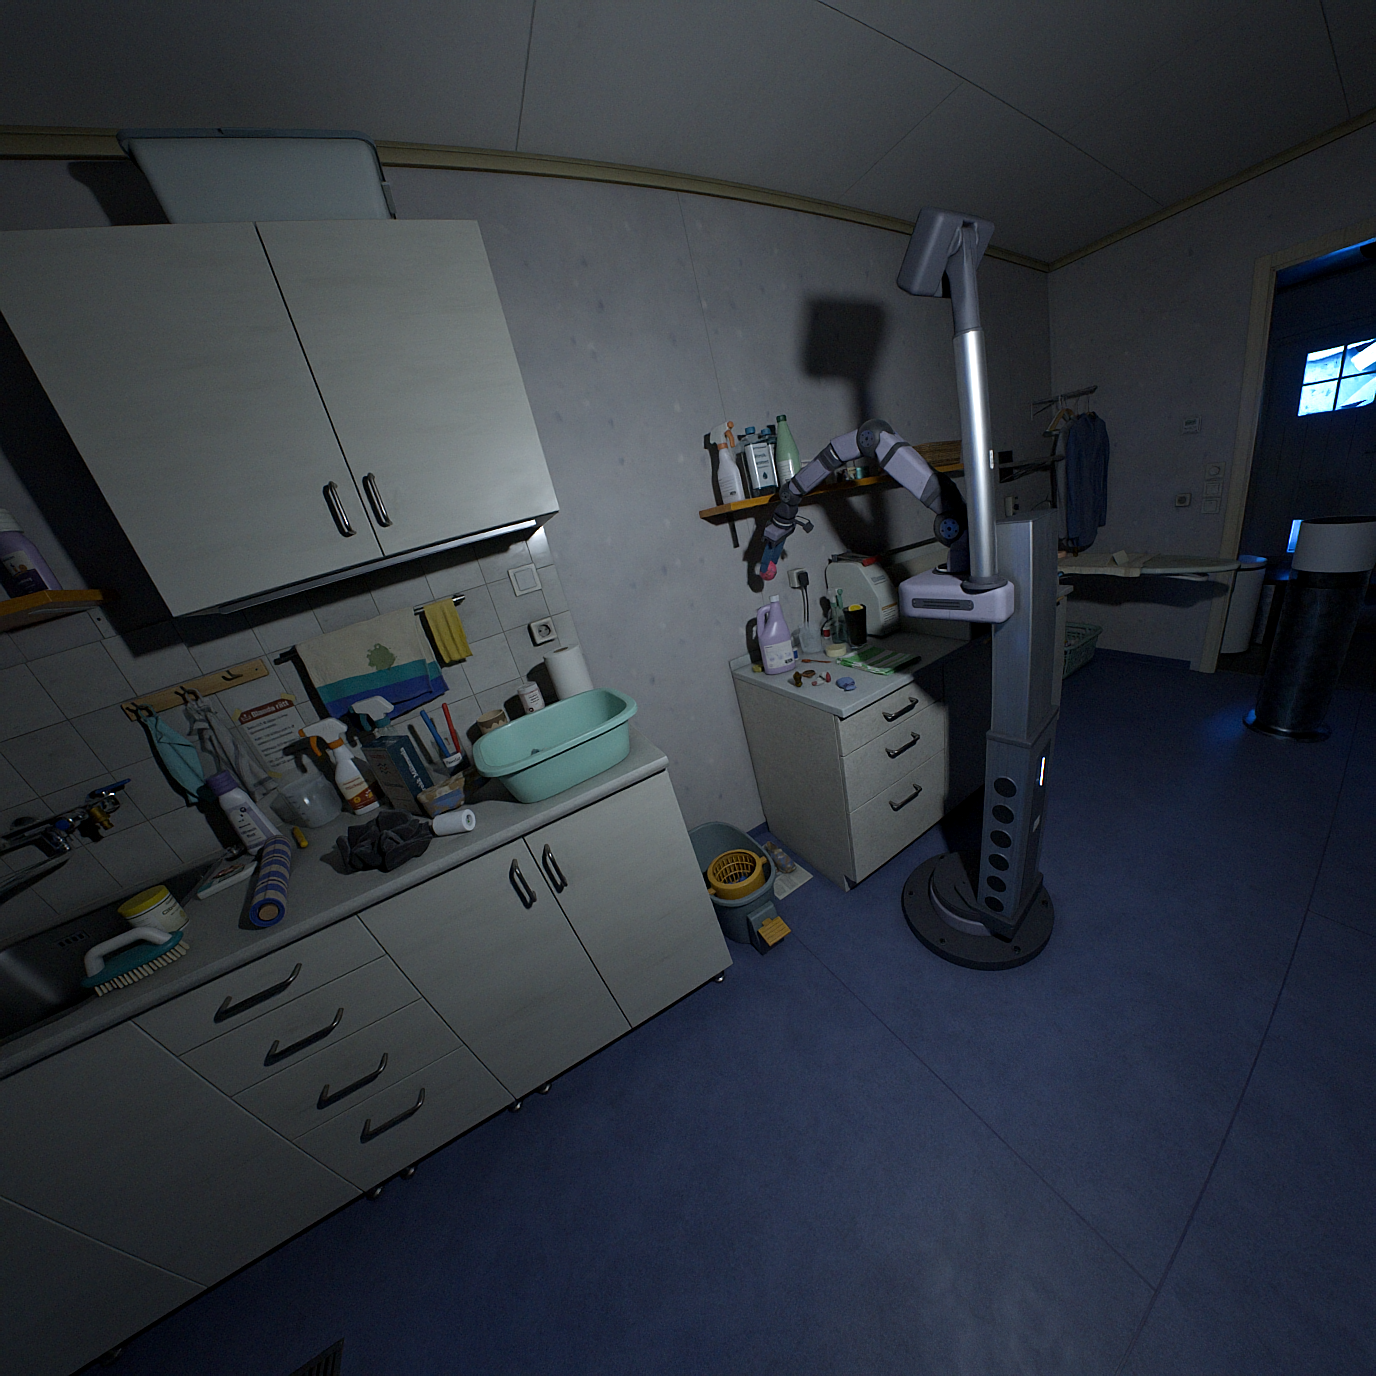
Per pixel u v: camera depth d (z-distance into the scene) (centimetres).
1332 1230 59.5
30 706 78.2
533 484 97.3
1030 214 170.0
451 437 86.5
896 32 85.5
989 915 122.5
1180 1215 67.1
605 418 130.4
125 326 57.2
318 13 59.3
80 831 86.6
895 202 151.7
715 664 171.4
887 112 108.7
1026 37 89.6
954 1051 104.3
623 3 70.7
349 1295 78.1
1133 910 124.5
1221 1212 65.7
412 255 74.3
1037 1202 74.5
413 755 96.3
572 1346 68.6
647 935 112.6
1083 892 135.3
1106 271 202.2
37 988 80.8
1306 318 292.2
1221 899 118.7
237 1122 71.1
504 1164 99.0
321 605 104.5
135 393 59.9
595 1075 117.4
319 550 79.4
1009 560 85.7
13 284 49.6
